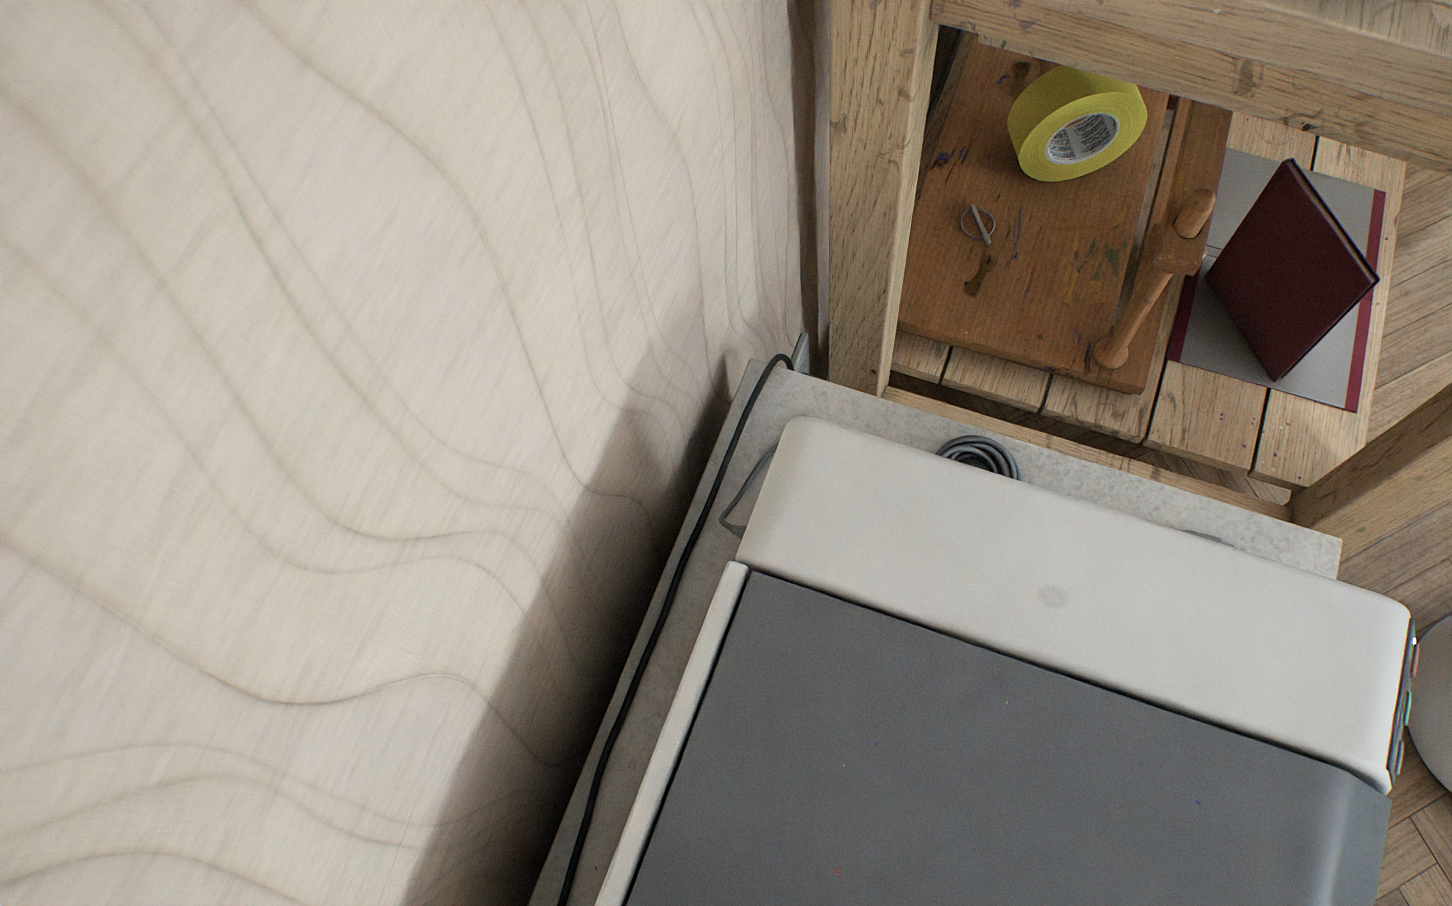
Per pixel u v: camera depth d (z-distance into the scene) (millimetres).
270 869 329
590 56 375
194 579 252
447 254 323
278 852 332
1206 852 436
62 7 174
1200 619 473
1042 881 433
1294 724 456
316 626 315
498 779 530
